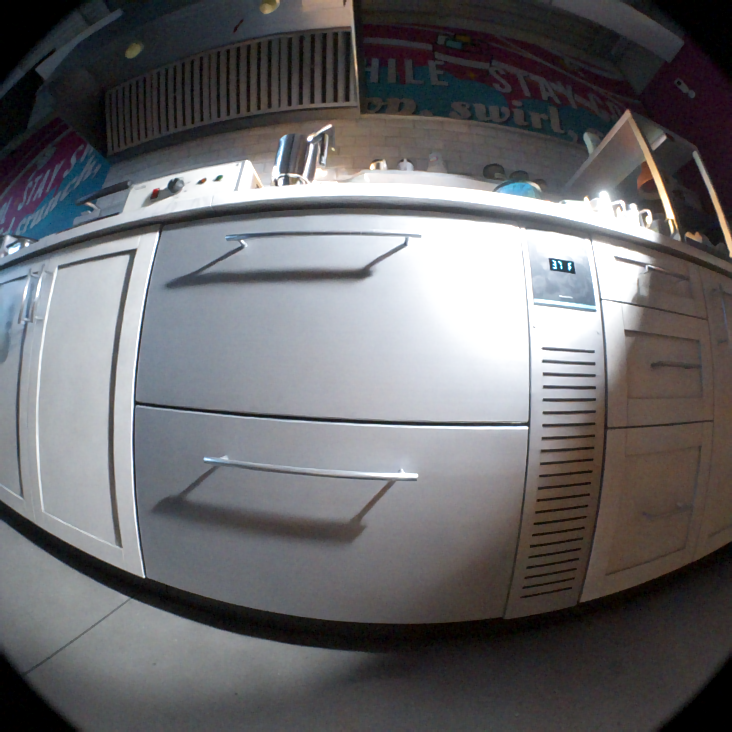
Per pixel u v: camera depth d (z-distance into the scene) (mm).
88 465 497
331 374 492
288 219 523
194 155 1356
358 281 506
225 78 1150
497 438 473
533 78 1491
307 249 515
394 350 493
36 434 503
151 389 501
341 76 1169
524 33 1576
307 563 462
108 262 541
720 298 486
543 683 324
